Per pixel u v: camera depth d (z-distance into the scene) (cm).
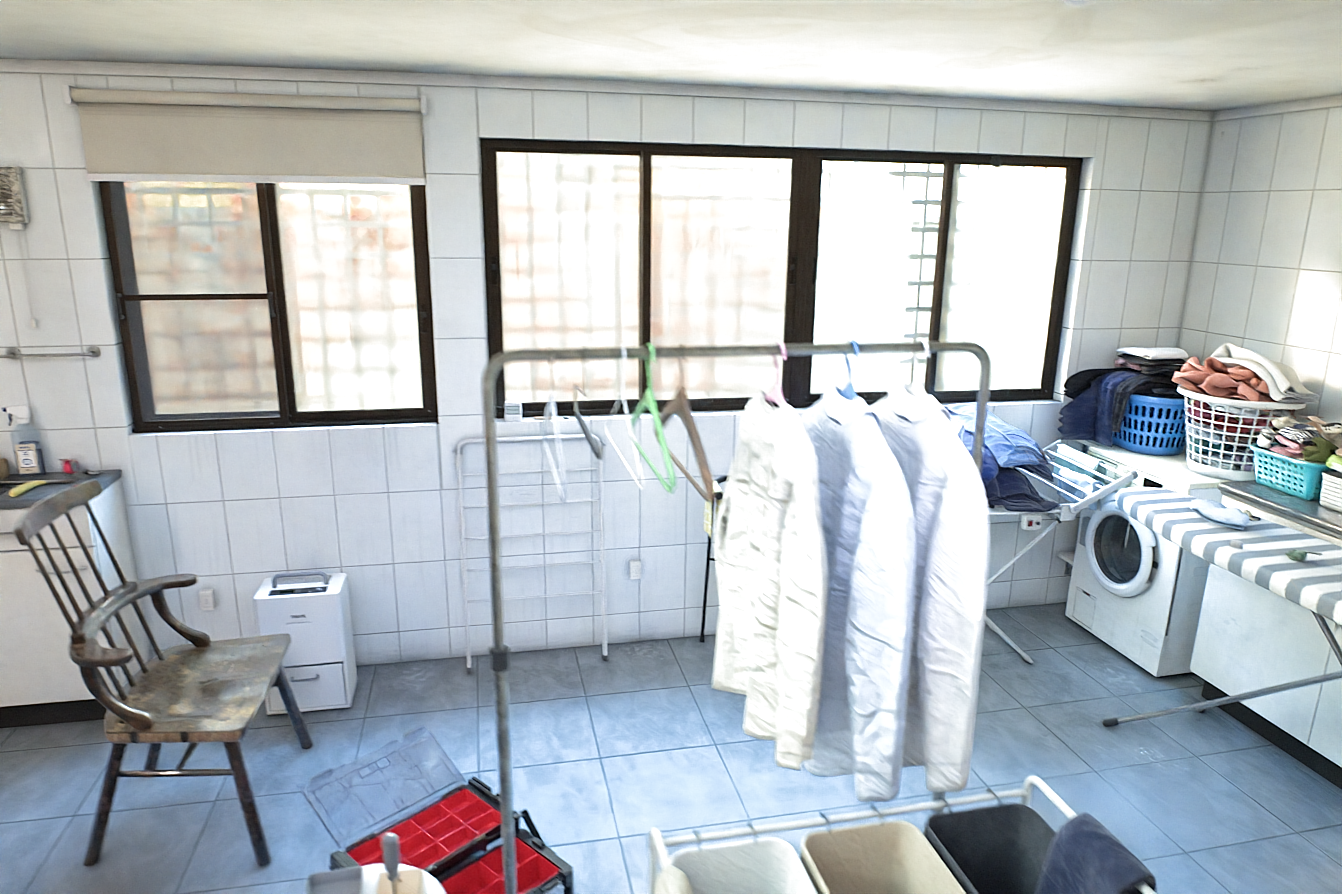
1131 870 136.1
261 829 249.3
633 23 225.8
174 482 328.0
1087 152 371.6
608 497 366.3
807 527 148.5
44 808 271.6
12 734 309.8
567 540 367.4
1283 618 300.1
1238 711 328.5
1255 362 336.1
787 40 244.8
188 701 255.3
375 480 343.9
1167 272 395.2
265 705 331.8
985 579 151.9
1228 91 320.8
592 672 359.7
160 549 333.2
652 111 329.9
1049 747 311.5
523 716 327.4
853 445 158.8
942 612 155.8
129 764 294.5
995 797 163.0
